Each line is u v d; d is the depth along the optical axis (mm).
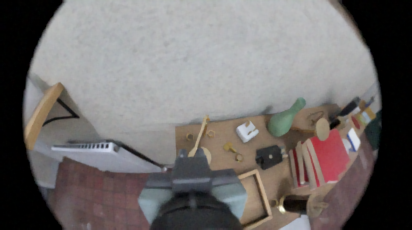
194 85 226
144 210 53
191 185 59
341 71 215
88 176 780
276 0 92
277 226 152
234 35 147
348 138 265
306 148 191
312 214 94
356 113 479
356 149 219
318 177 144
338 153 154
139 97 224
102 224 520
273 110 371
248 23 129
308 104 387
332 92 334
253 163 253
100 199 672
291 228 199
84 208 555
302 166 197
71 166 787
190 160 79
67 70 113
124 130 327
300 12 99
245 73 216
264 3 100
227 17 122
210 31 139
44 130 213
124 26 104
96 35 97
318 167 150
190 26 129
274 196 199
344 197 526
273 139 290
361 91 412
